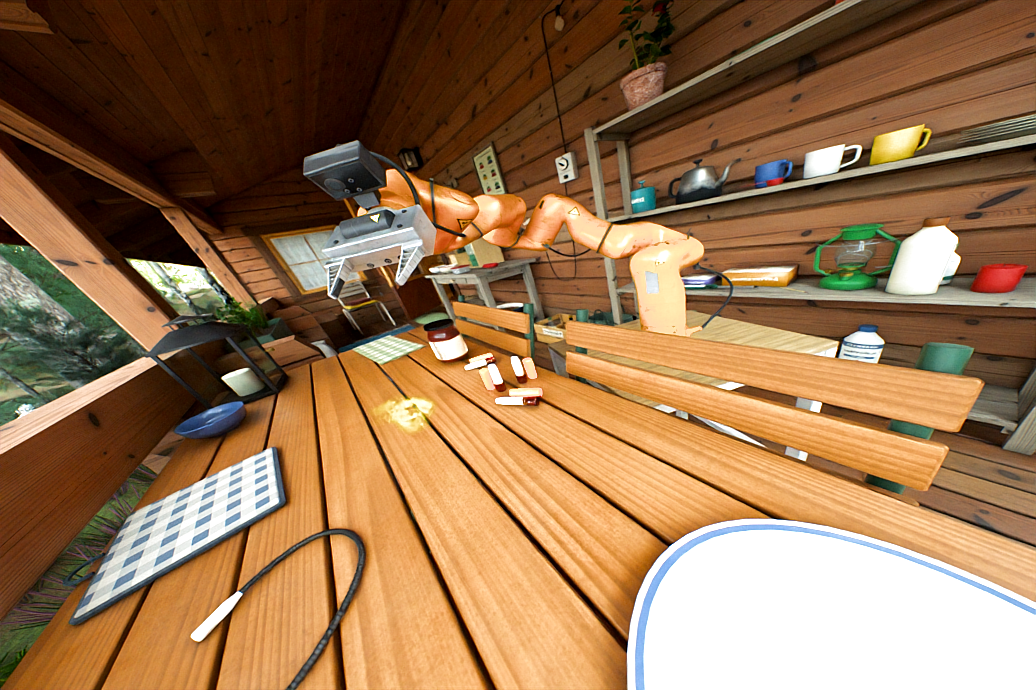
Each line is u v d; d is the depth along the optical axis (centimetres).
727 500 25.8
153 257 382.0
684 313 64.0
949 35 68.3
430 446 41.4
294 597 25.4
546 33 134.5
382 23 193.3
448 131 224.1
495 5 145.5
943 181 78.7
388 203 34.8
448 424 45.7
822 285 97.4
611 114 131.7
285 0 139.2
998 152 71.1
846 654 16.1
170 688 21.1
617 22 113.0
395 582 24.9
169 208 203.0
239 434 56.8
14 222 74.2
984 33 65.4
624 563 22.8
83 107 132.9
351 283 394.3
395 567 26.1
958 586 17.0
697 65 102.6
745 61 80.6
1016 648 14.7
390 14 189.4
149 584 29.8
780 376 29.8
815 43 78.6
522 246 72.1
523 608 21.4
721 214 120.1
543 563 24.0
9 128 95.3
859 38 77.0
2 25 71.6
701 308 147.1
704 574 20.0
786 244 110.6
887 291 84.5
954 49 68.7
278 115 225.5
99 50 114.9
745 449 30.4
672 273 57.7
